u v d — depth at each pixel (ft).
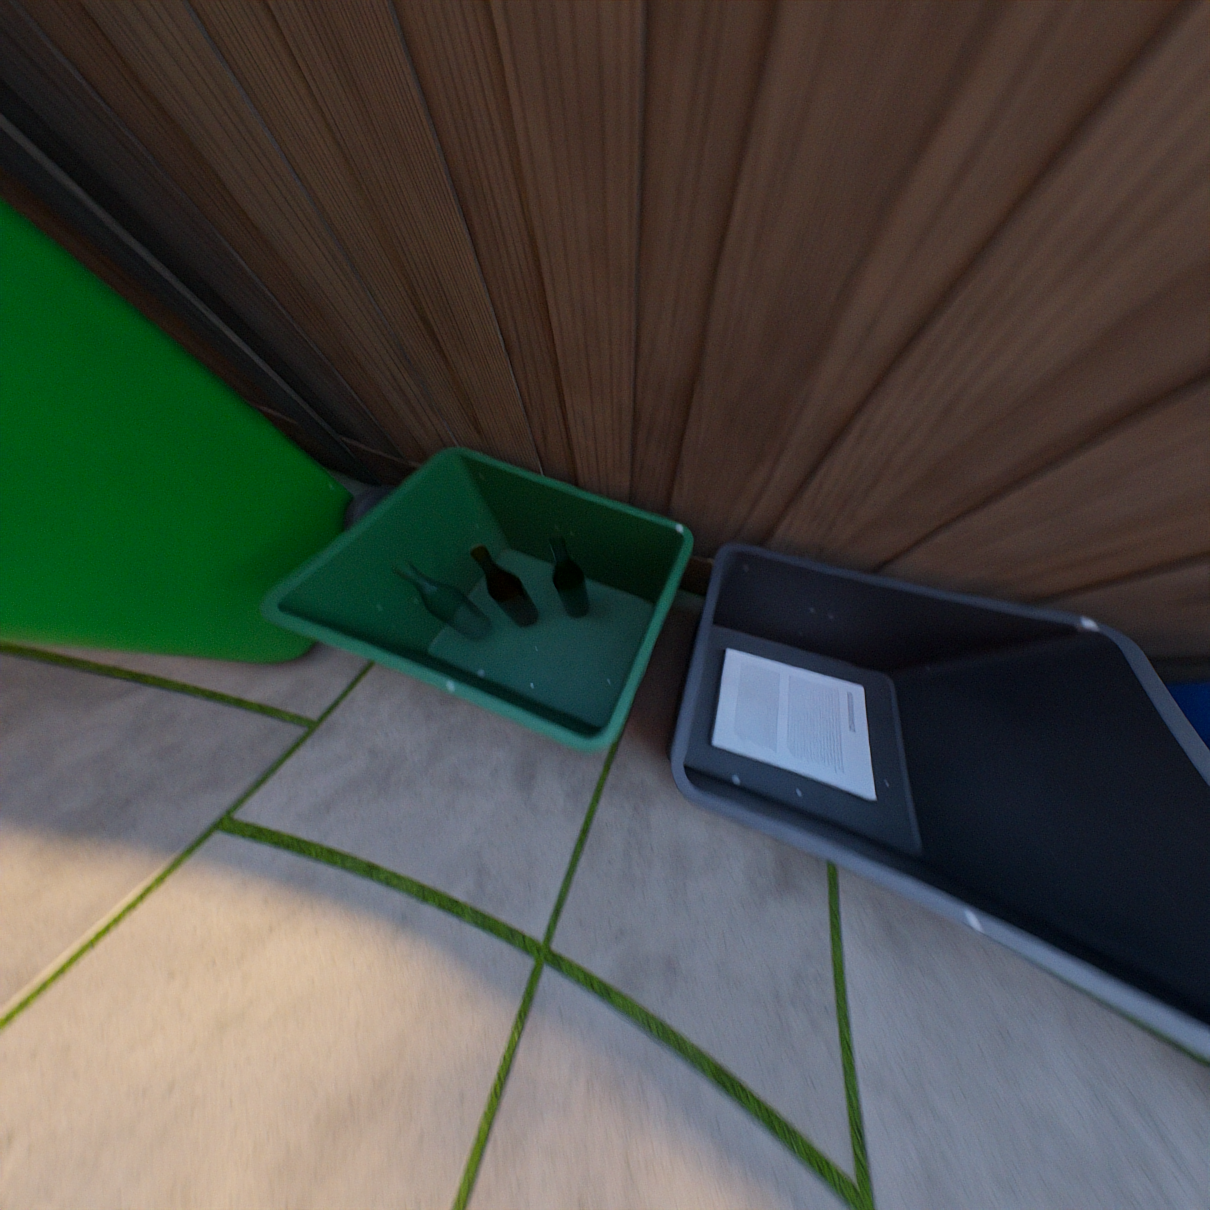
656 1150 1.474
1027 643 1.633
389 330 1.591
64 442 1.368
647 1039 1.561
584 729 1.625
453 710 2.125
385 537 1.687
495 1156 1.462
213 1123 1.521
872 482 1.351
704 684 2.158
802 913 1.751
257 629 1.943
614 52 0.843
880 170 0.827
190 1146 1.509
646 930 1.688
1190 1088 1.694
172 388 1.486
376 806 1.887
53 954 1.715
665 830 1.866
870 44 0.756
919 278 0.928
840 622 1.899
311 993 1.619
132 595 1.573
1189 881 1.232
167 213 1.630
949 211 0.856
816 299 0.981
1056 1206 1.540
